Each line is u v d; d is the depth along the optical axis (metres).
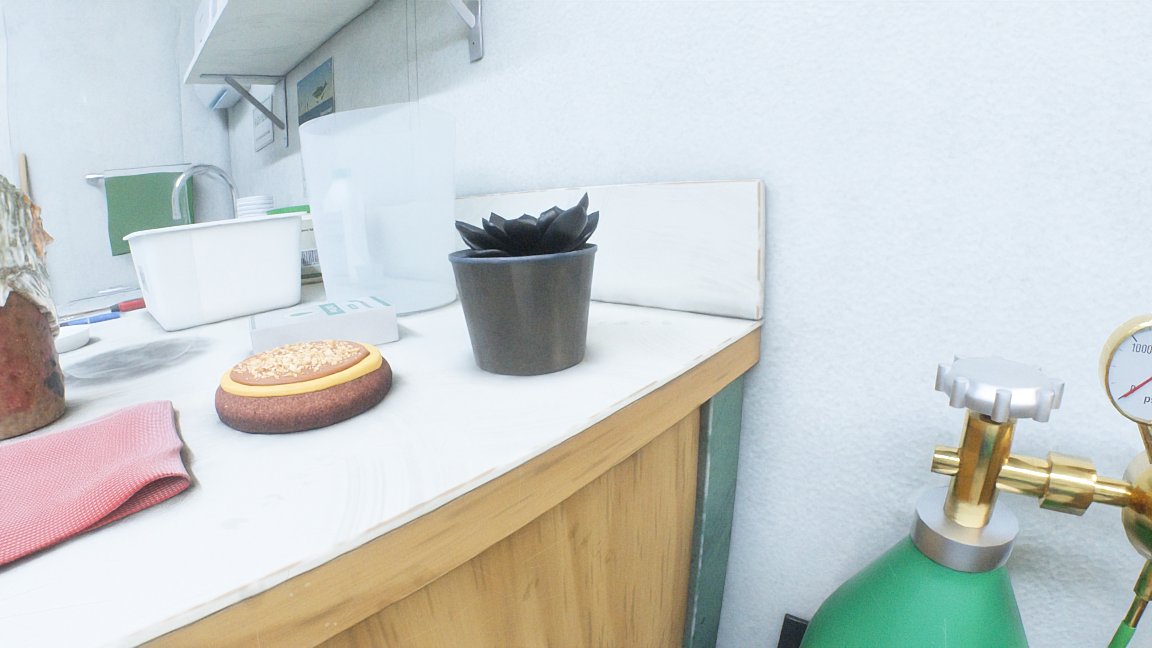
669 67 0.441
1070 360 0.265
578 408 0.262
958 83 0.285
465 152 0.660
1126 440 0.241
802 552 0.440
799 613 0.450
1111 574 0.249
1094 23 0.213
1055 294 0.267
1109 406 0.248
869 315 0.367
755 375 0.447
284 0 0.670
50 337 0.242
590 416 0.252
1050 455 0.213
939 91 0.296
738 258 0.417
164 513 0.161
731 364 0.385
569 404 0.268
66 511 0.143
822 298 0.392
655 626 0.402
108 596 0.113
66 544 0.133
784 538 0.451
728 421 0.427
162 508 0.164
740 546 0.488
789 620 0.452
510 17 0.558
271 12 0.703
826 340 0.396
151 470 0.168
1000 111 0.270
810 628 0.317
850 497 0.400
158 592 0.119
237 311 0.548
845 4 0.324
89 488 0.156
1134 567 0.238
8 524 0.129
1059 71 0.236
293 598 0.142
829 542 0.419
